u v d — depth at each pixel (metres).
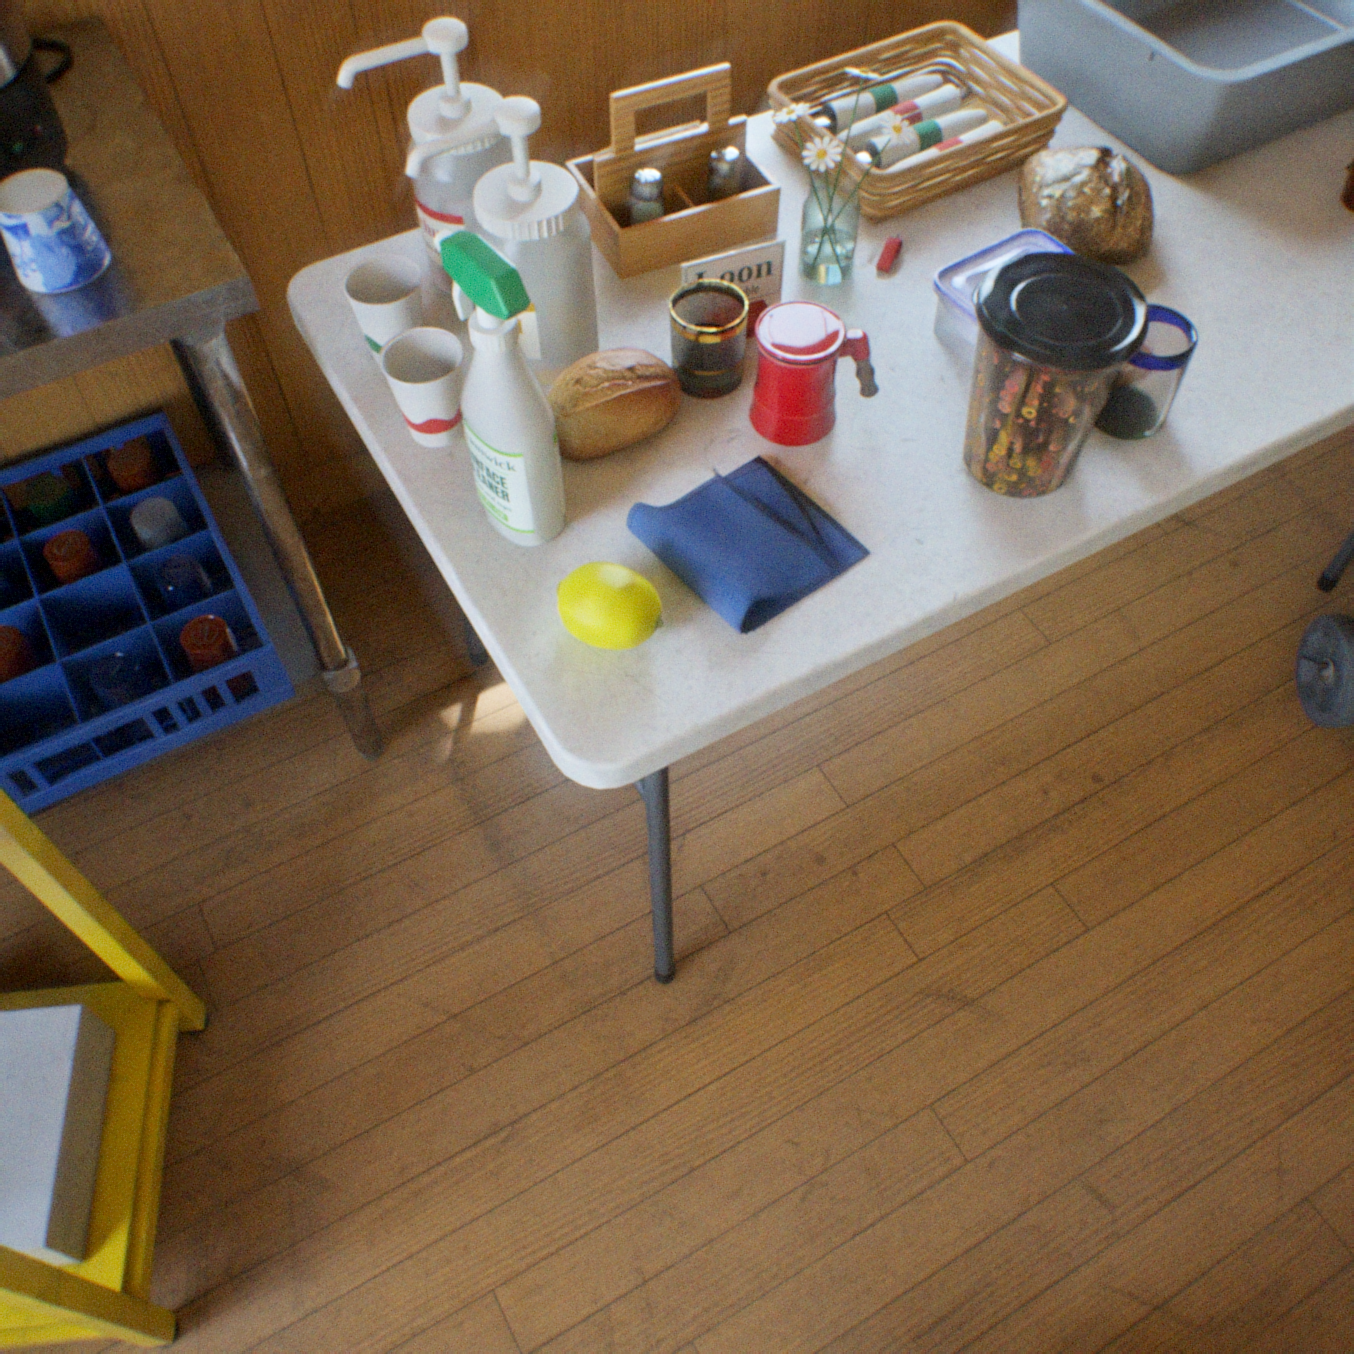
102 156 1.241
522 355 1.010
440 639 2.008
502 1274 1.473
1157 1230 1.497
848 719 1.918
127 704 1.508
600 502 1.183
